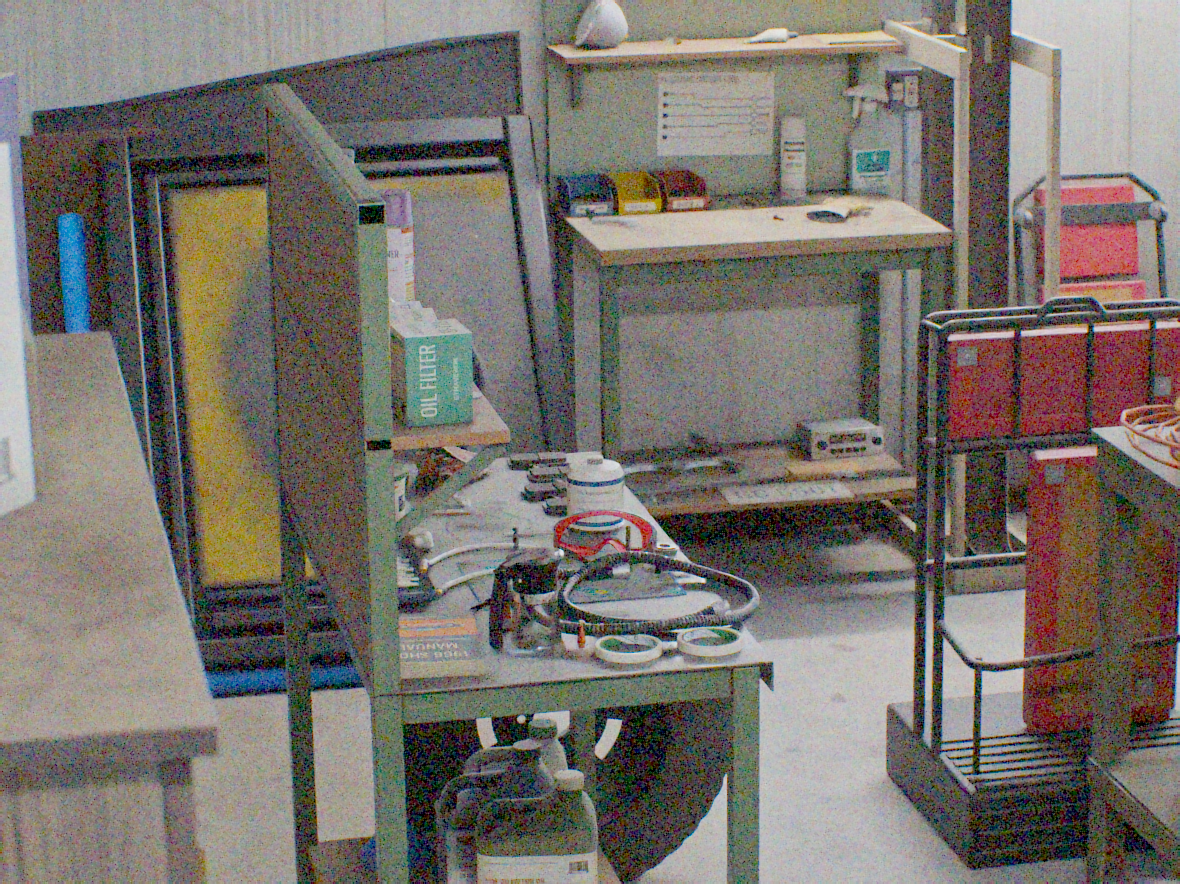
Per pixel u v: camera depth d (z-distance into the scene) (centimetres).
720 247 728.8
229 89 759.8
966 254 741.0
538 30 774.5
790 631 735.9
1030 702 616.5
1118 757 576.0
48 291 742.9
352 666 701.4
